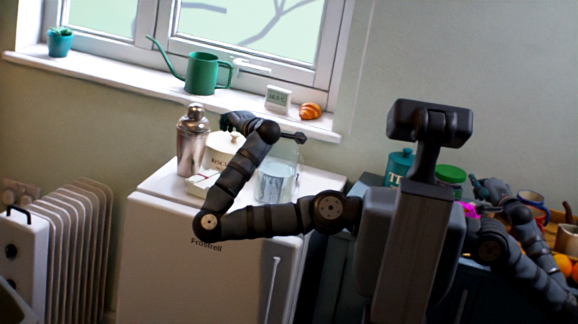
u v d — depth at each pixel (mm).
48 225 2781
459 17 2653
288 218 2147
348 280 2539
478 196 2558
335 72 2989
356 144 2875
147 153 3105
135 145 3108
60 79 3114
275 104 2954
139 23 3137
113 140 3128
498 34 2635
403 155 2732
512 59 2646
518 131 2709
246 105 2978
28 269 2764
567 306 2210
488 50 2659
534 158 2720
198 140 2616
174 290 2564
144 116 3063
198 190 2561
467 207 2663
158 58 3158
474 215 2611
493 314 2435
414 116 2062
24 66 3140
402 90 2776
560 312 2212
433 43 2701
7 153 3279
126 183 3167
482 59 2673
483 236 2127
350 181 2921
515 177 2757
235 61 3046
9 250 2742
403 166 2685
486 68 2678
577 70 2597
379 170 2881
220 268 2497
